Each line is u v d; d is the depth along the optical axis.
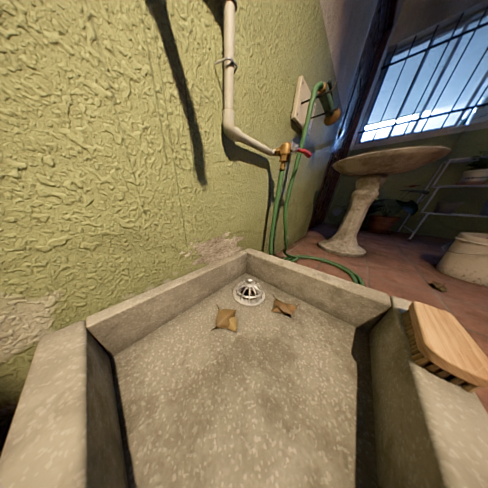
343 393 0.213
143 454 0.159
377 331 0.279
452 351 0.153
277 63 0.357
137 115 0.199
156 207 0.259
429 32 1.108
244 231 0.509
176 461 0.155
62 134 0.159
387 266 0.725
